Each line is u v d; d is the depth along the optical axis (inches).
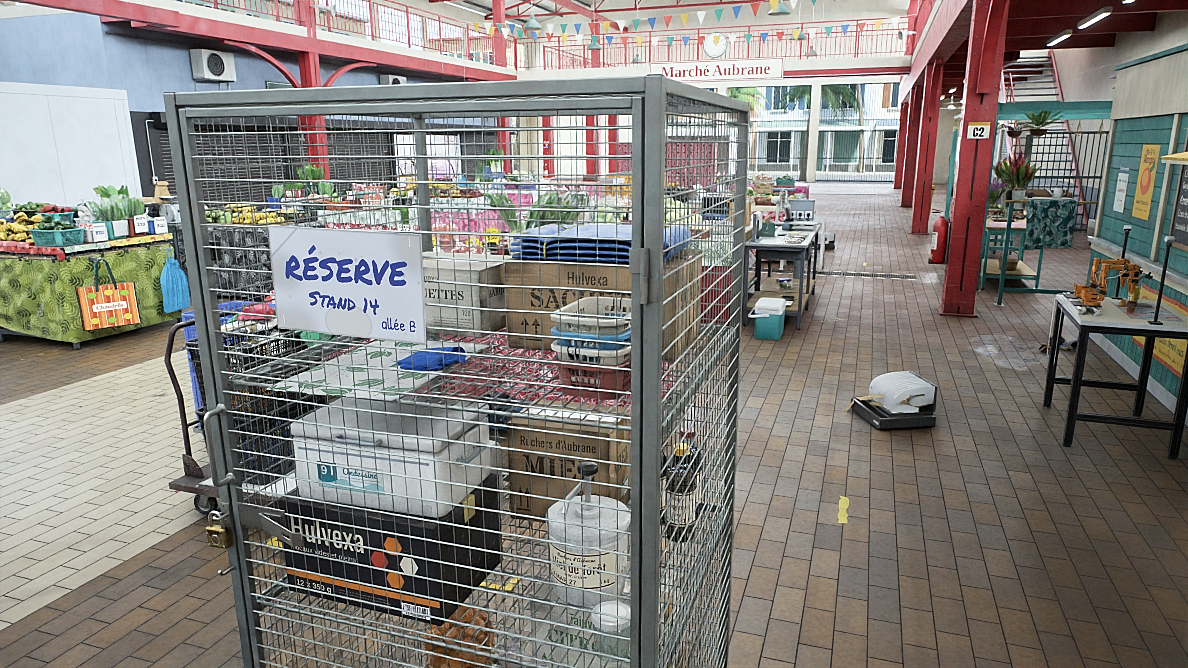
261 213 365.53
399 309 55.77
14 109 457.00
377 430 65.81
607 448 79.49
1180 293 209.15
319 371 66.54
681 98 52.76
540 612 82.26
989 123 304.56
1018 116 517.54
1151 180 240.16
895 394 197.81
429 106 51.28
